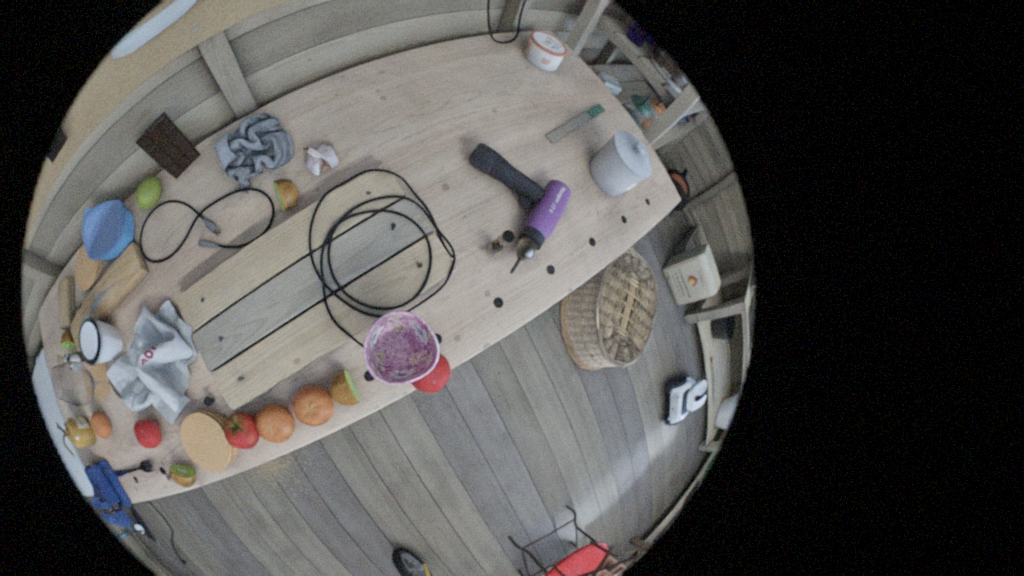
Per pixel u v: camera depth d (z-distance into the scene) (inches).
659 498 51.19
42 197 11.54
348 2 18.78
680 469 52.37
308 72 25.32
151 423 18.73
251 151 23.33
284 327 20.14
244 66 20.65
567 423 55.12
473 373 56.27
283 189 20.74
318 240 20.96
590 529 50.97
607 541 49.85
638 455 53.81
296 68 24.08
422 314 21.96
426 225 21.27
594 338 49.44
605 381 56.38
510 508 52.45
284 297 20.40
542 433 54.82
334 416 20.87
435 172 23.44
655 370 56.81
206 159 23.31
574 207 23.43
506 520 52.01
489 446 54.40
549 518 51.91
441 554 50.70
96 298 20.14
